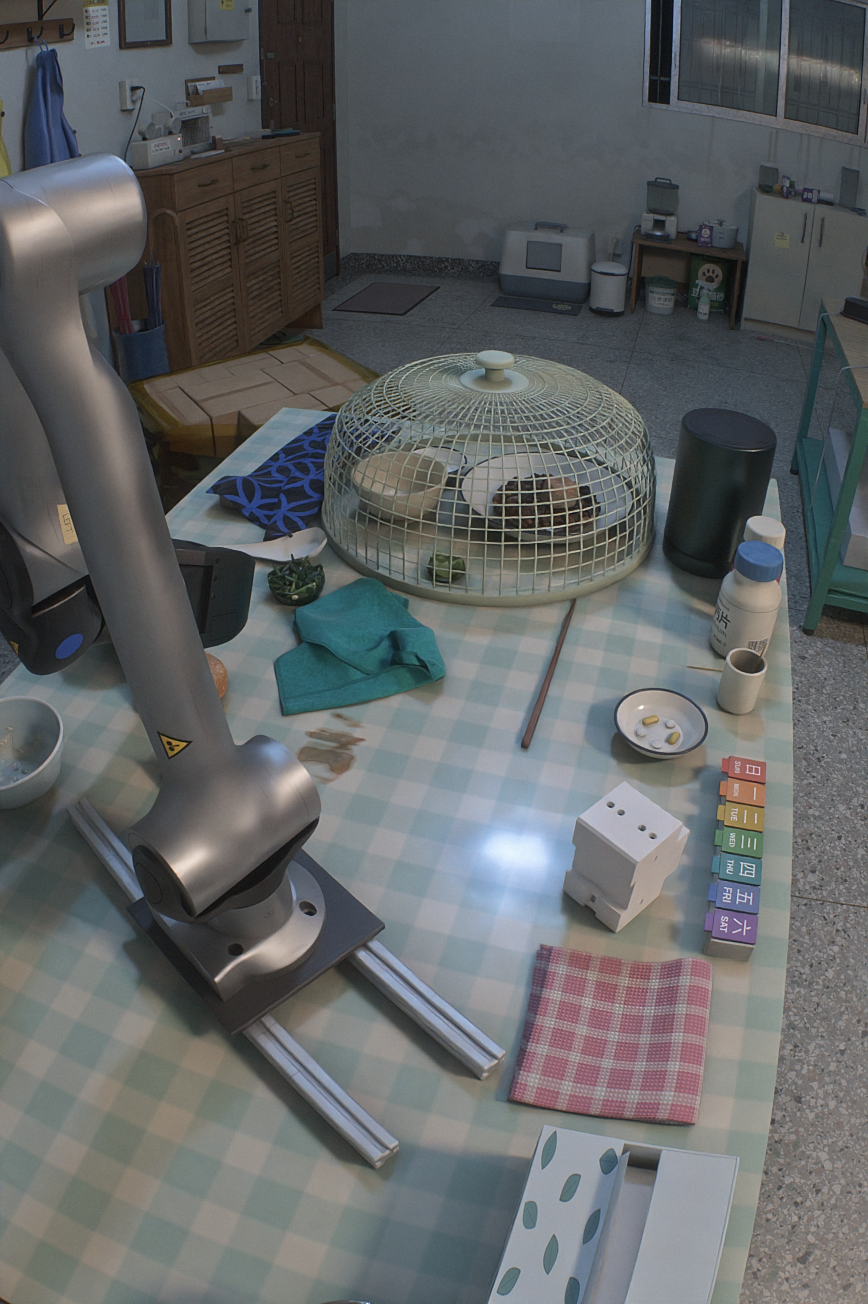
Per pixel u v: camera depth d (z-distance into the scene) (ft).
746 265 13.254
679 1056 1.621
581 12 11.789
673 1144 1.504
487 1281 1.283
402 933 1.951
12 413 1.333
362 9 12.702
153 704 1.413
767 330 13.477
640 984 1.798
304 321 12.941
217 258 9.478
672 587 3.053
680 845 1.923
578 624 2.878
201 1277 1.263
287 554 3.188
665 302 13.789
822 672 6.466
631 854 1.780
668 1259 1.124
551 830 2.195
